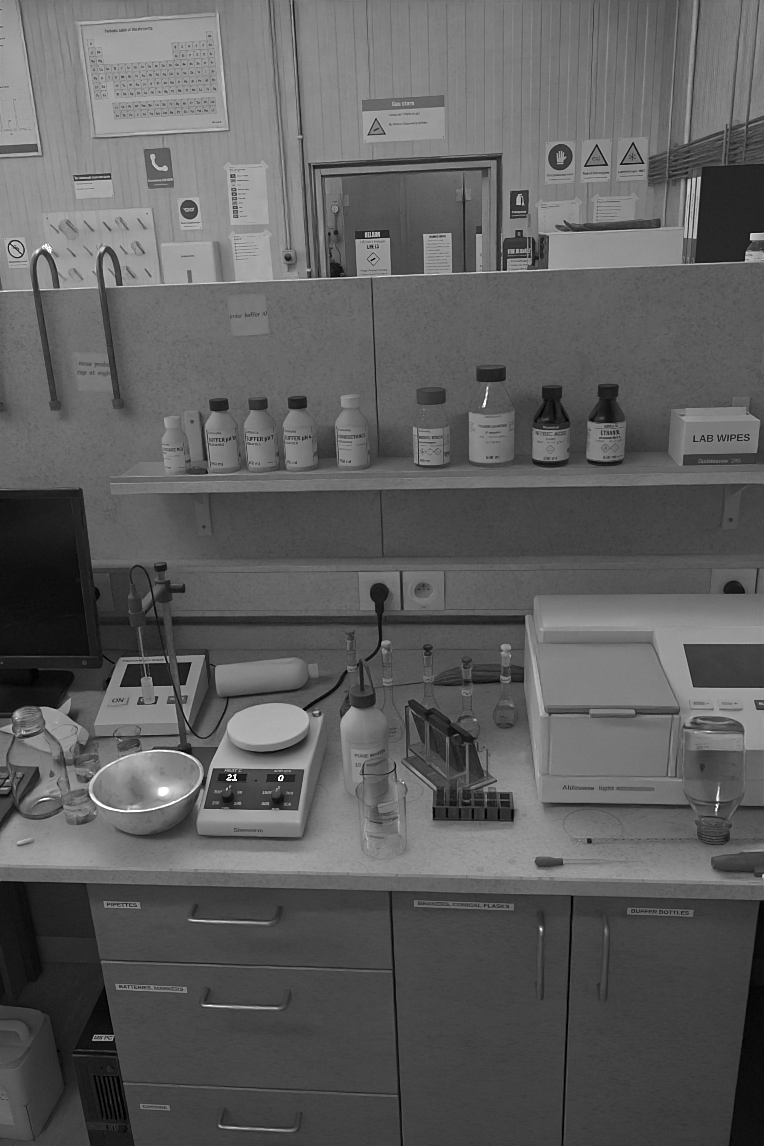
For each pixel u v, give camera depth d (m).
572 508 1.854
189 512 1.929
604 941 1.294
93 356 1.829
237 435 1.761
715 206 2.650
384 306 1.748
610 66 4.564
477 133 4.721
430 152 4.772
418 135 4.746
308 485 1.697
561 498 1.848
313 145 4.809
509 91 4.642
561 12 4.502
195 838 1.389
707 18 3.684
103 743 1.663
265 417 1.843
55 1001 2.276
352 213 6.948
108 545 1.971
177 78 4.749
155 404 1.854
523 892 1.284
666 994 1.362
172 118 4.818
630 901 1.309
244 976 1.421
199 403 1.845
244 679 1.781
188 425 1.851
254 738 1.461
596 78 4.588
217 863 1.332
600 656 1.503
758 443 1.776
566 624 1.566
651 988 1.360
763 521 1.829
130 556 1.976
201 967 1.422
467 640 1.956
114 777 1.468
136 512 1.939
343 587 1.901
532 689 1.531
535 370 1.765
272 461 1.756
